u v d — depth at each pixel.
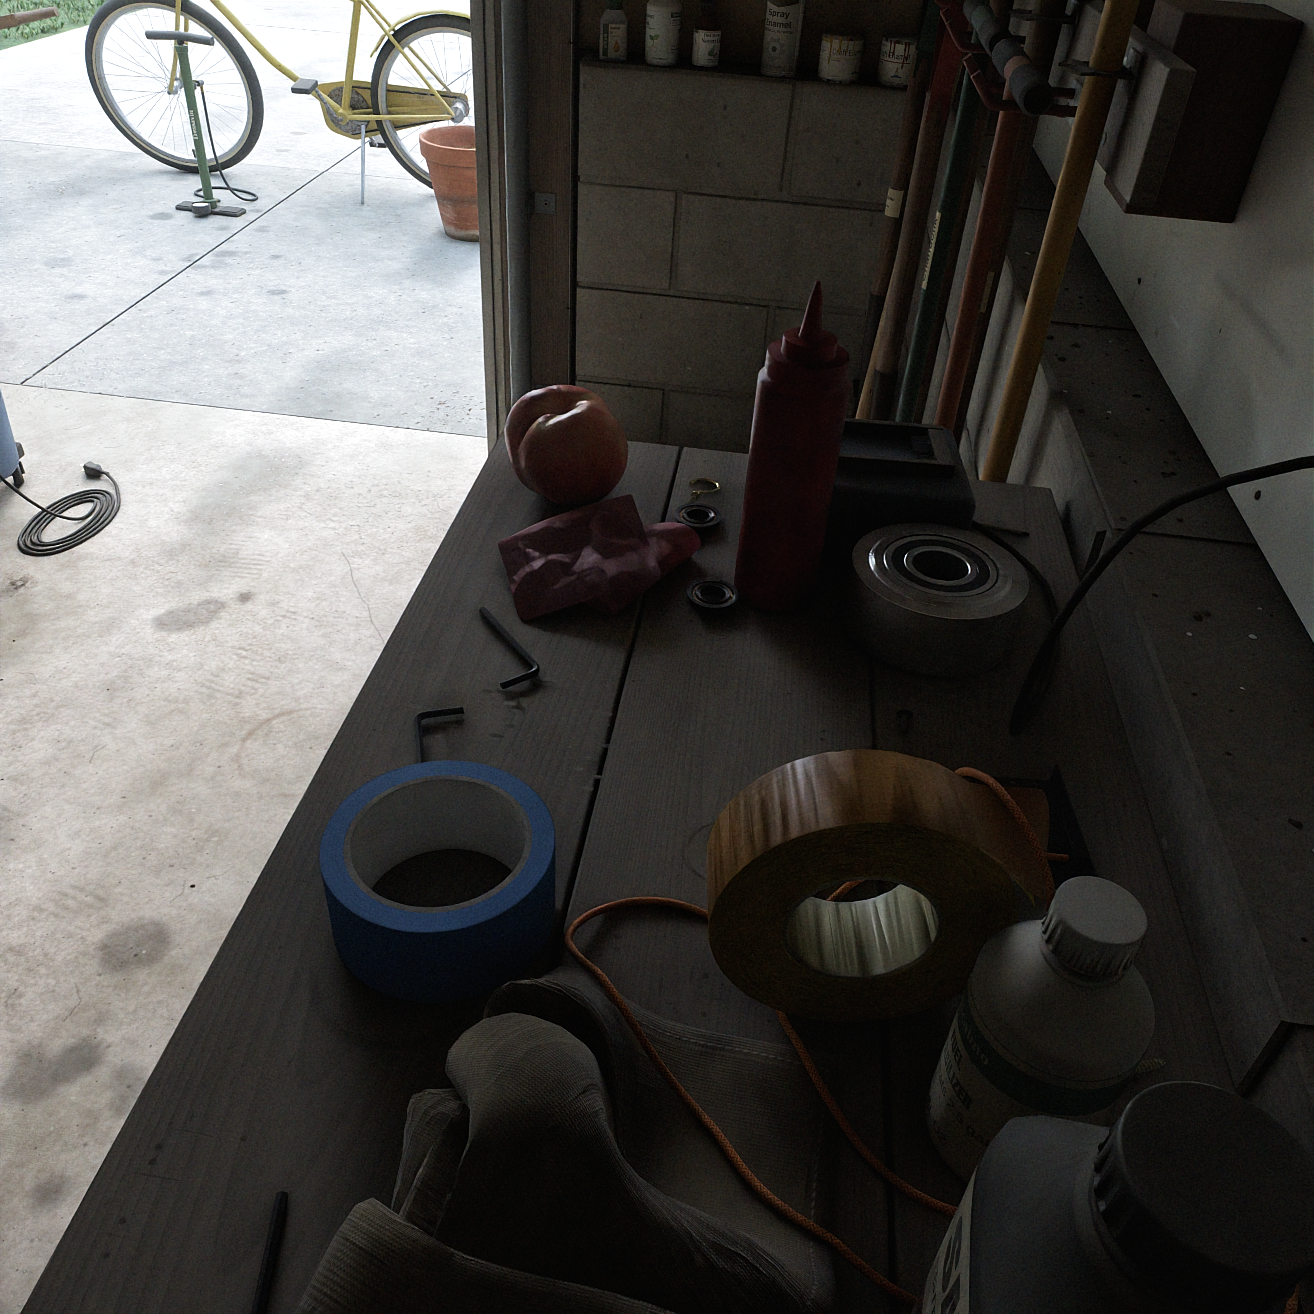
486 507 0.821
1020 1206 0.273
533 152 2.192
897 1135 0.449
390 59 4.117
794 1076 0.466
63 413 2.825
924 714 0.661
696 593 0.732
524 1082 0.358
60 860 1.685
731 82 2.016
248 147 4.441
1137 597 0.716
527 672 0.662
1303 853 0.543
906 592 0.673
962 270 1.557
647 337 2.324
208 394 2.957
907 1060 0.477
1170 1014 0.503
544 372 2.467
